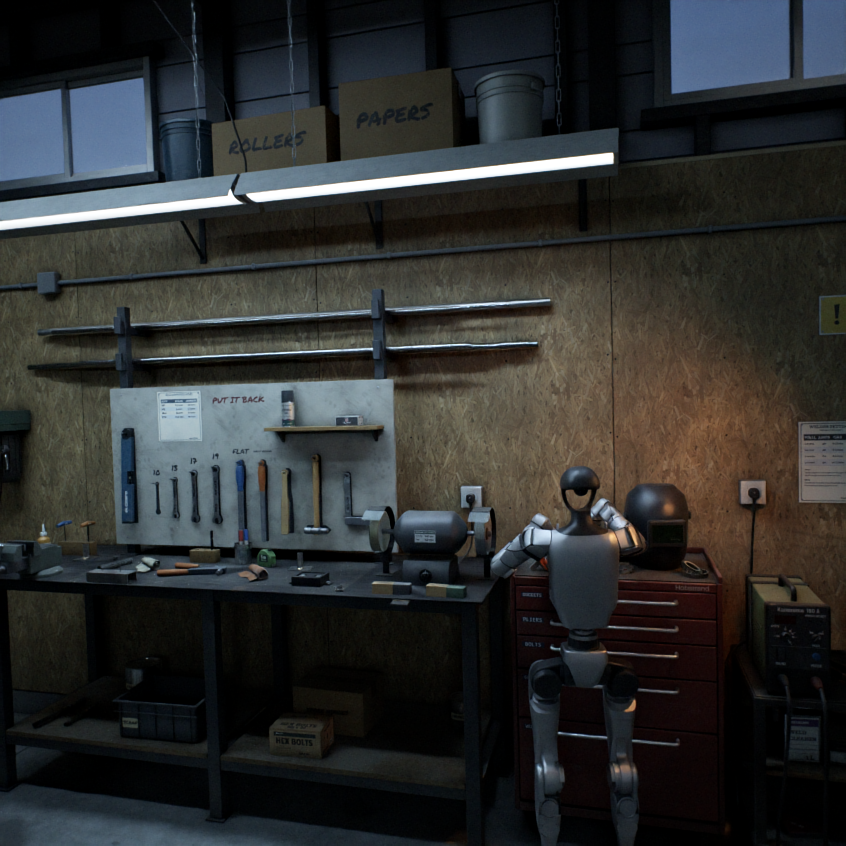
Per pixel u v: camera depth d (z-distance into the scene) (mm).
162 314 3373
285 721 2733
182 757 2741
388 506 2707
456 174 2363
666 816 2407
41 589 2877
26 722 3022
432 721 2926
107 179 3431
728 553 2771
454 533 2565
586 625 2196
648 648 2380
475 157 2283
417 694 3131
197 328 3328
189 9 3372
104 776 3054
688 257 2759
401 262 3058
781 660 2231
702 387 2767
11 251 3582
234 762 2682
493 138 2663
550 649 2465
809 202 2641
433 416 3053
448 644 3083
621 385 2846
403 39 3111
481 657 3047
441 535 2563
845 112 2672
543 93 2698
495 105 2644
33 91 3586
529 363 2936
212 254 3290
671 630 2318
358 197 2602
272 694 3239
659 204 2777
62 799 2884
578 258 2866
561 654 2290
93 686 3389
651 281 2798
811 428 2670
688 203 2750
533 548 2213
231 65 3312
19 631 3679
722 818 2345
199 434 3123
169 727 2808
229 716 3025
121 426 3227
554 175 2415
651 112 2779
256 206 2705
